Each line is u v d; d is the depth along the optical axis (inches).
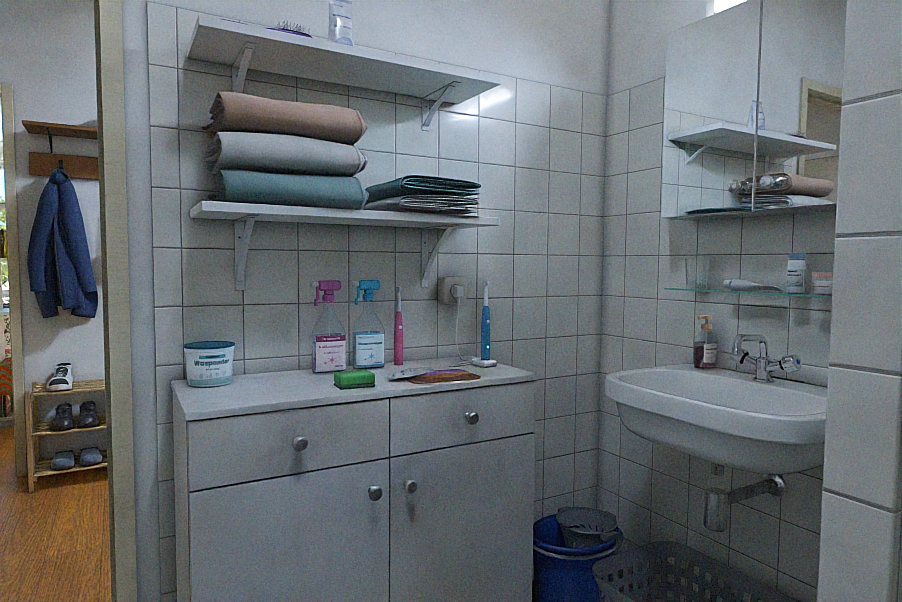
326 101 64.36
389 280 69.44
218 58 57.06
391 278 69.56
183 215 57.83
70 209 120.05
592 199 84.87
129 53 54.98
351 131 55.46
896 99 24.03
